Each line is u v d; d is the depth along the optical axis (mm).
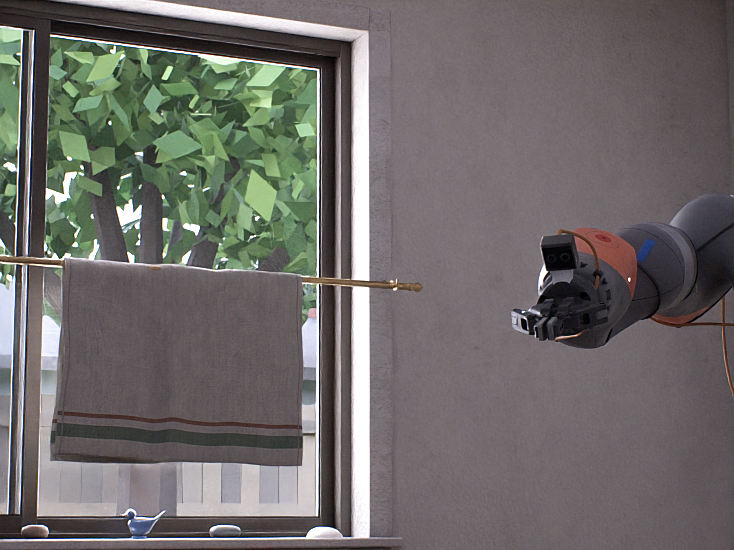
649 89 4219
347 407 3820
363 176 3844
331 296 3884
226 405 3497
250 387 3533
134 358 3422
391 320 3787
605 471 4004
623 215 4130
